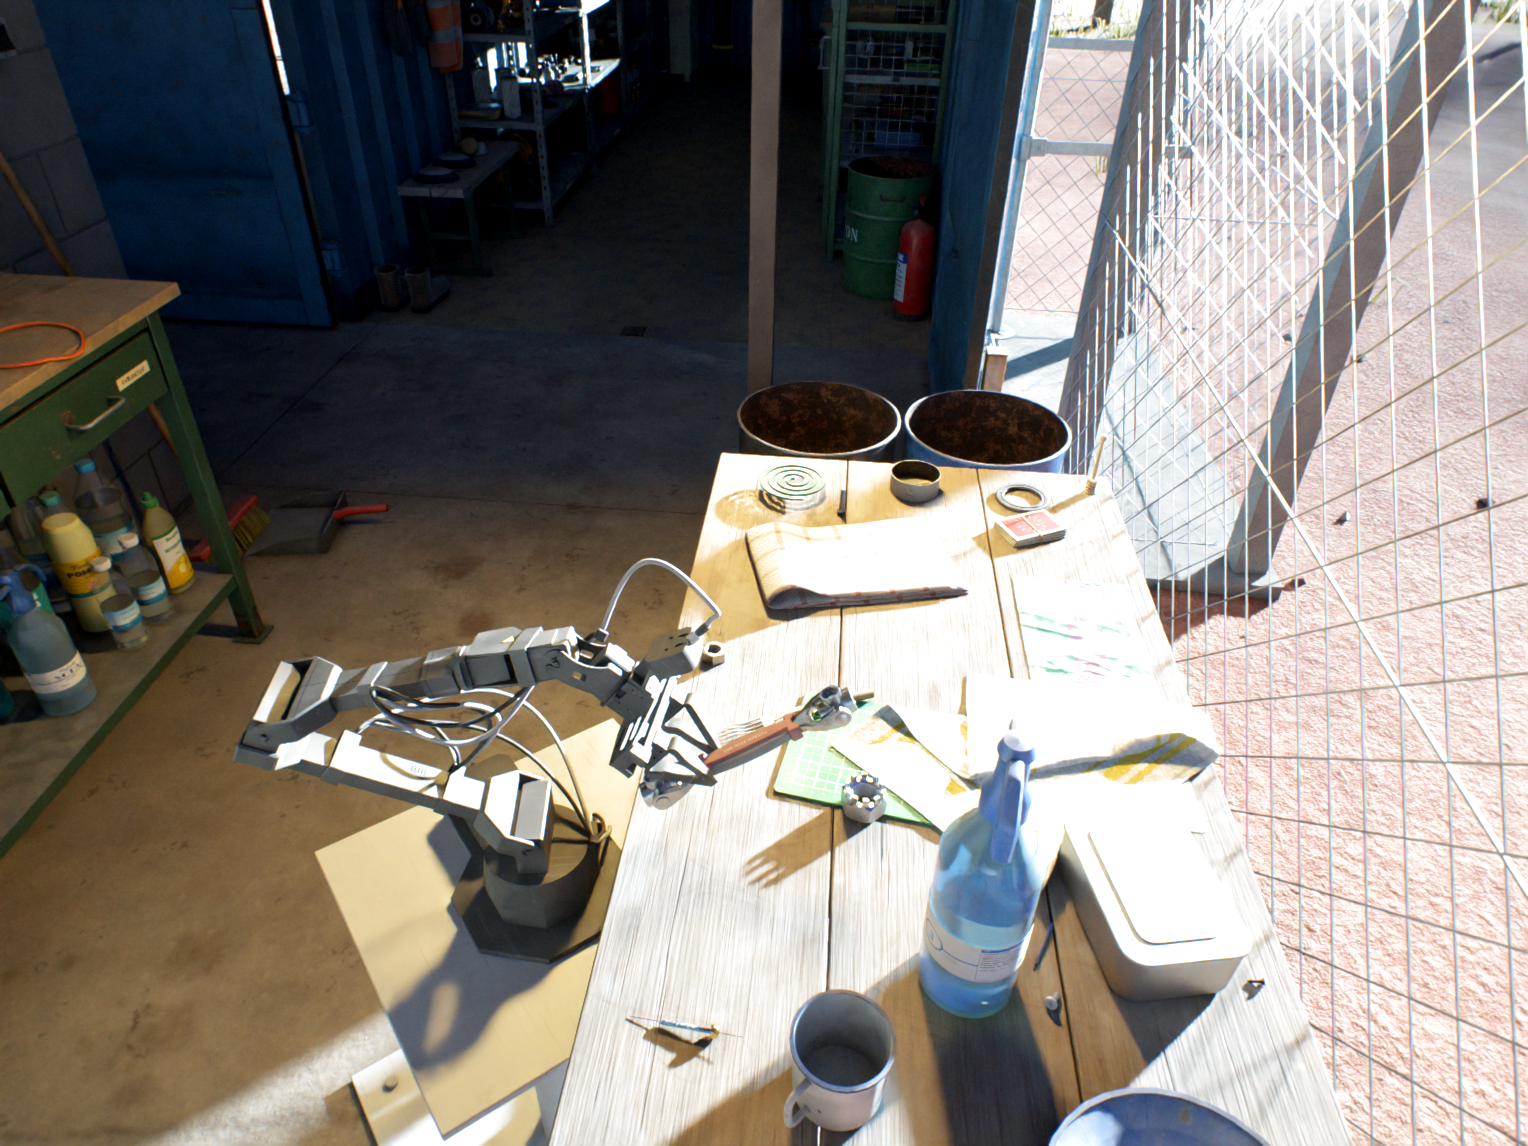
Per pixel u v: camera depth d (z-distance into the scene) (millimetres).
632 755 1009
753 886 1064
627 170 6179
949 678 1338
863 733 1244
